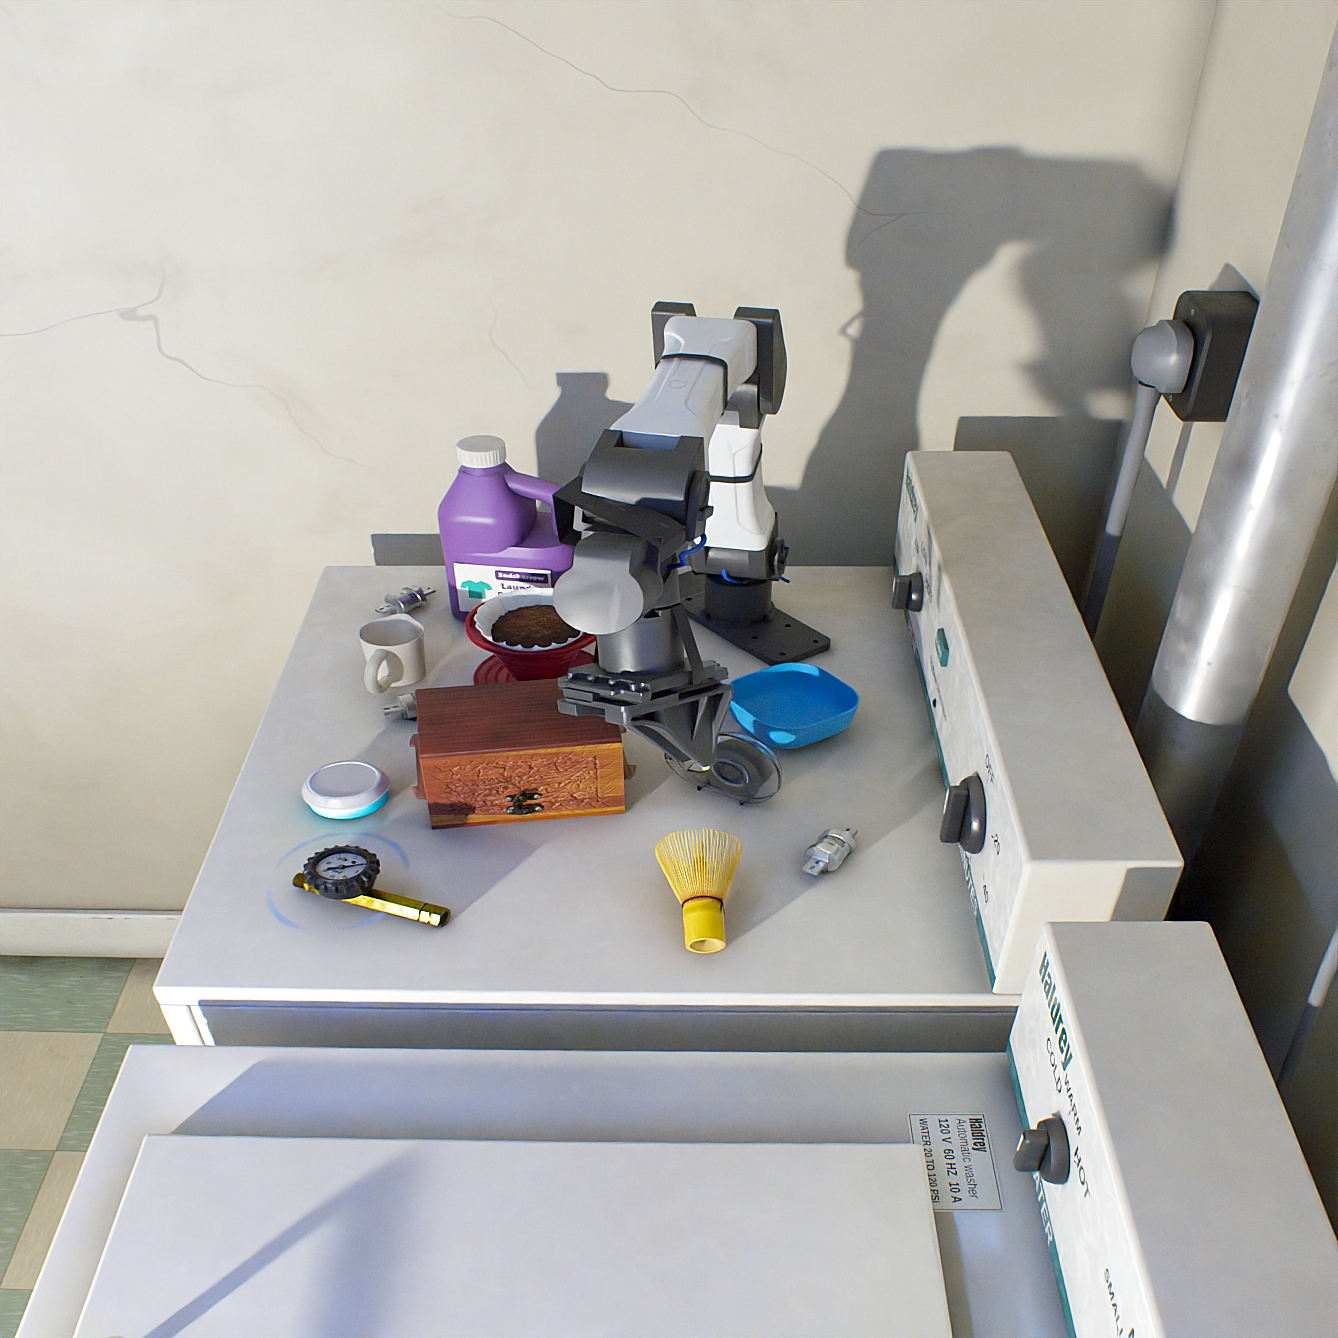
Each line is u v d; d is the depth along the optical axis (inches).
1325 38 41.65
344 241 57.40
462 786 47.70
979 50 51.78
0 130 54.33
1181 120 53.37
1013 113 53.36
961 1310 33.95
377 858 47.78
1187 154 53.78
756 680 54.06
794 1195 35.93
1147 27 51.04
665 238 57.12
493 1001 42.99
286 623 71.26
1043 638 47.44
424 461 64.60
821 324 59.61
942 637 50.42
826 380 61.43
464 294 58.94
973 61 52.06
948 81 52.60
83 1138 77.97
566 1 50.87
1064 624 48.14
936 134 53.99
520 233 57.07
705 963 43.68
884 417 62.63
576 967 43.59
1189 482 54.12
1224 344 46.37
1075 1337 32.50
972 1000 42.58
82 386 62.15
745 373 45.08
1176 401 49.22
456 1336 32.76
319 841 48.51
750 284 58.43
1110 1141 30.80
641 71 52.57
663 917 45.36
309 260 57.99
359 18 51.36
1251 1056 32.68
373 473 65.08
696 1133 38.43
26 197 56.21
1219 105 50.36
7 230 57.18
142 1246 34.75
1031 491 65.14
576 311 59.40
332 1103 39.34
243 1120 38.85
